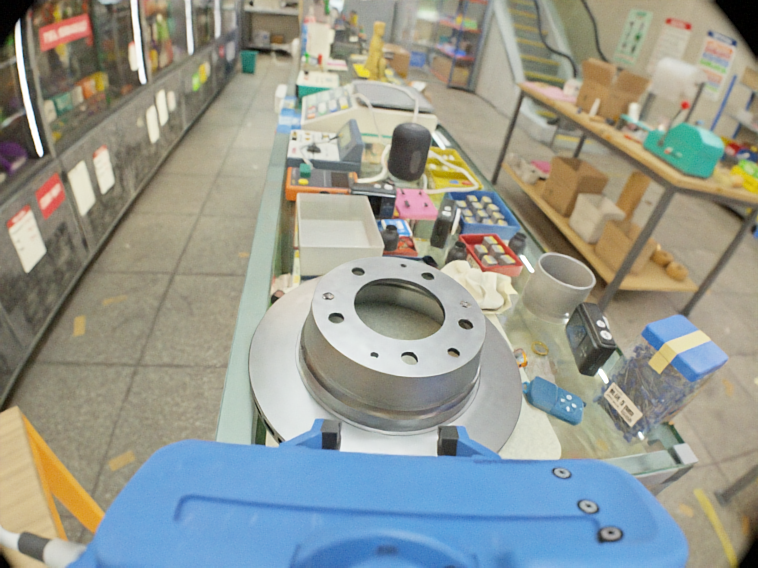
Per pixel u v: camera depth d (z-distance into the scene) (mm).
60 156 1503
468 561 102
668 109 5327
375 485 142
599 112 2274
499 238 646
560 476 147
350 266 414
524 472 151
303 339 382
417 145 758
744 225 1888
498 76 5855
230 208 2498
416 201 731
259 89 4924
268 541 112
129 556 101
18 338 1287
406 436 340
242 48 6904
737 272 2936
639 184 2485
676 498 1344
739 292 2674
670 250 3007
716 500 1342
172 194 2543
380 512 129
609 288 2062
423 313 484
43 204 1414
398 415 332
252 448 163
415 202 728
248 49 7208
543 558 94
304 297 461
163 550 104
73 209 1642
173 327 1667
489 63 6143
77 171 1650
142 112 2332
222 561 103
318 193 649
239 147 3306
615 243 2146
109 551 102
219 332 1685
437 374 317
